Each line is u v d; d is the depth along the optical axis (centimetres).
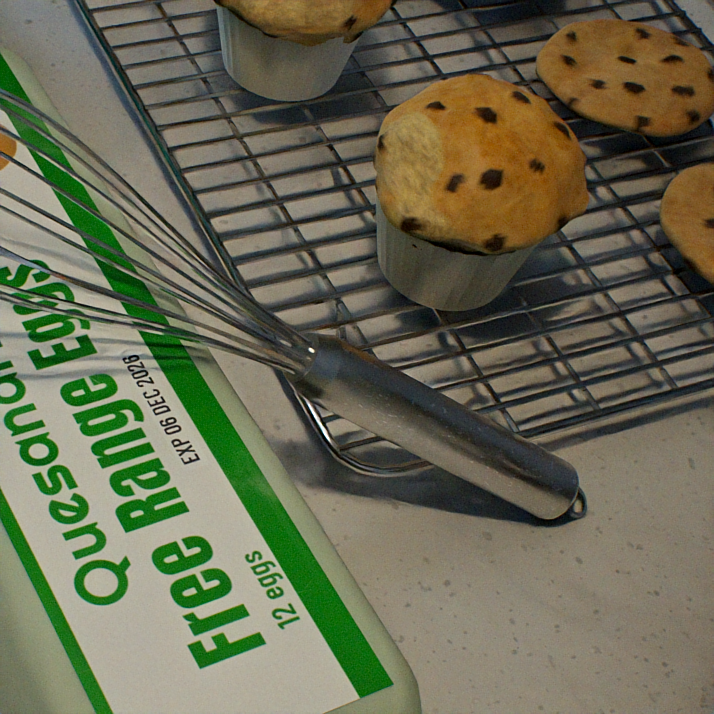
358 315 57.3
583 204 52.1
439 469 53.1
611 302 57.1
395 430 47.6
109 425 43.6
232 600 40.4
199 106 63.8
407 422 47.4
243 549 41.5
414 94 65.9
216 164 59.0
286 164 62.1
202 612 40.1
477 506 52.3
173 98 63.9
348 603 40.8
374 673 39.5
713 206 59.5
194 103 63.9
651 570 51.4
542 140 51.0
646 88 63.4
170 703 38.3
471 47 68.5
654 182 64.1
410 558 50.6
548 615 49.8
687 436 55.4
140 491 42.3
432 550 50.9
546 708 47.6
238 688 38.8
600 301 59.2
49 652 38.9
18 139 38.7
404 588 49.8
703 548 52.2
